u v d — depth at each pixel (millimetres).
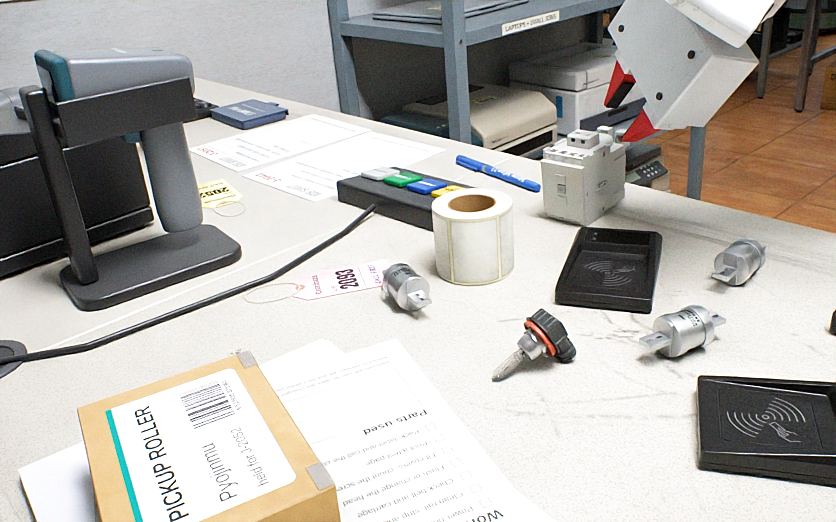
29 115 608
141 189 794
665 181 2516
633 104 2298
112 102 613
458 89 1639
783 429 431
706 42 560
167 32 1630
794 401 453
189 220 709
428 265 681
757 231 692
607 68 2176
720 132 3786
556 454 446
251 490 358
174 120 648
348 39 1898
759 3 509
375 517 399
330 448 451
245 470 371
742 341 536
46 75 606
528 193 817
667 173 2512
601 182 729
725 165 3371
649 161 2479
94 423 414
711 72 566
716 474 422
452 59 1618
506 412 485
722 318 533
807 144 3534
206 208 850
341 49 1893
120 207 782
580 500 412
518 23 1716
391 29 1732
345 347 569
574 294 591
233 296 656
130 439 399
